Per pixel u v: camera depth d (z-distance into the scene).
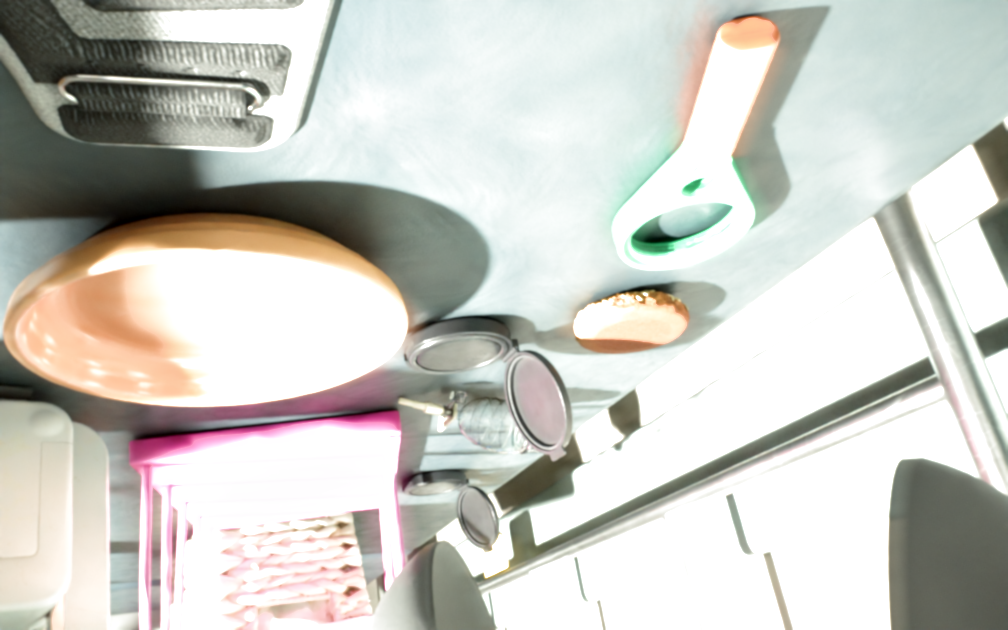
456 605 0.103
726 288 0.452
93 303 0.336
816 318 0.665
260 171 0.285
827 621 0.657
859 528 0.626
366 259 0.354
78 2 0.203
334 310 0.378
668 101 0.285
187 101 0.237
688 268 0.419
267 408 0.512
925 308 0.446
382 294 0.325
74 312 0.341
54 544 0.392
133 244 0.276
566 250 0.377
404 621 0.078
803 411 0.647
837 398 0.614
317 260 0.295
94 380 0.371
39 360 0.338
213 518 0.694
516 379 0.475
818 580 0.666
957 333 0.434
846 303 0.607
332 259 0.301
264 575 0.753
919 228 0.459
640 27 0.249
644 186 0.332
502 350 0.454
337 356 0.406
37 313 0.322
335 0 0.221
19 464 0.402
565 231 0.360
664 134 0.304
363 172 0.295
